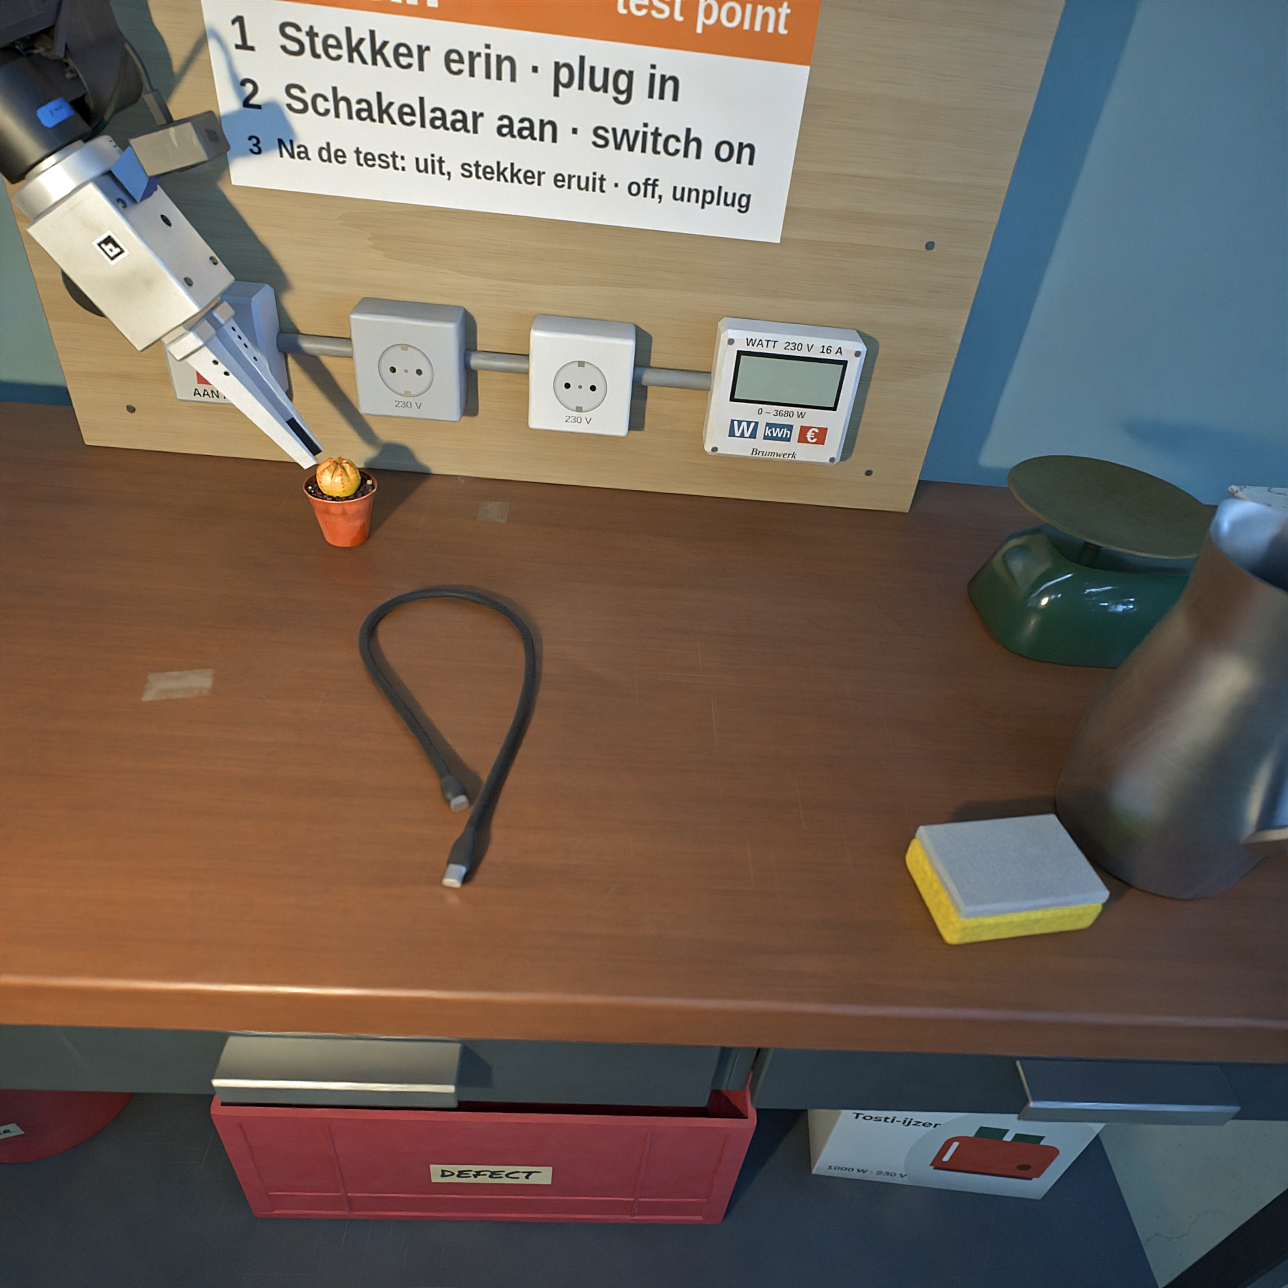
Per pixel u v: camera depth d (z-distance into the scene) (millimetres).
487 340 755
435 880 479
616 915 474
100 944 430
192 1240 931
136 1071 517
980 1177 1026
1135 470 726
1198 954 494
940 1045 467
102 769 515
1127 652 689
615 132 663
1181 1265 1178
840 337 733
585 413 750
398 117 654
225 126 654
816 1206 1020
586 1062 524
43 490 739
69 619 615
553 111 654
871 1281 967
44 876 456
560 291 732
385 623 648
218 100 644
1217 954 496
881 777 577
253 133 658
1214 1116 529
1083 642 683
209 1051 506
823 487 848
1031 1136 961
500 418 798
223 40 623
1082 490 710
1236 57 867
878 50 637
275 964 432
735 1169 903
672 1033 453
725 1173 908
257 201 686
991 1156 994
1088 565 672
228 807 503
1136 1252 1018
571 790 540
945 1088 554
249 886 464
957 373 1052
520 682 613
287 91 642
